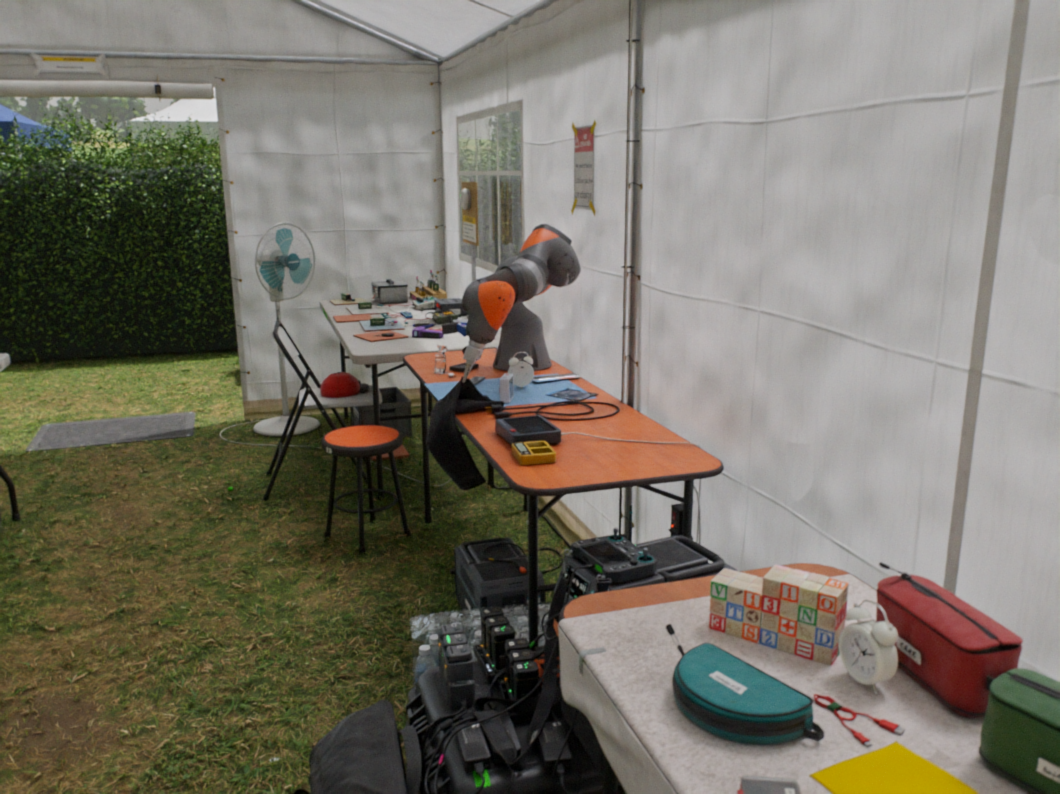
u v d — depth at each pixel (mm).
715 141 2392
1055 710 1103
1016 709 1213
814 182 1989
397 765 1919
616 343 3160
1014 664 1273
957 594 1673
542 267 3005
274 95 5274
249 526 3949
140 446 5128
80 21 4936
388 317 4851
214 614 3161
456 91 5125
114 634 3030
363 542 3646
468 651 2059
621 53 2913
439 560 3569
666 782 1176
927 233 1671
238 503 4226
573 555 2167
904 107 1703
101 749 2423
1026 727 1116
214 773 2322
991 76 1504
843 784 1148
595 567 2088
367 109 5445
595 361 3370
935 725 1270
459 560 3143
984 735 1173
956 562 1666
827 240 1961
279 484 4480
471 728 1936
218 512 4116
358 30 5331
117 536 3852
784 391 2173
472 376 3469
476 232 4585
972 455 1608
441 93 5505
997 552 1573
